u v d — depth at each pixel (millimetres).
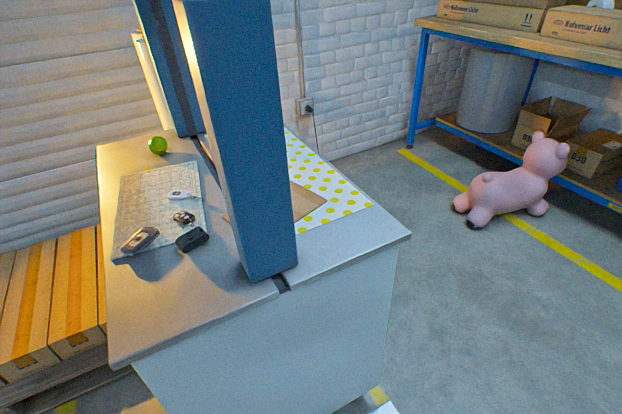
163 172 969
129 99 1695
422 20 2097
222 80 413
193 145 1102
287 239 611
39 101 1537
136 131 1790
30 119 1554
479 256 1749
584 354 1323
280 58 1991
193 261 692
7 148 1575
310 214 789
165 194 880
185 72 1043
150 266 688
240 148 472
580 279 1602
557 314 1465
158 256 709
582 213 1965
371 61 2286
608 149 1819
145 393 1297
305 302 697
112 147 1122
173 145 1110
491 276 1645
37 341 1204
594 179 1873
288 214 580
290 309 686
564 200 2066
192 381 663
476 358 1334
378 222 756
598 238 1803
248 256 589
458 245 1819
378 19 2146
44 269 1481
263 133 476
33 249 1587
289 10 1873
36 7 1375
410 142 2634
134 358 544
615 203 1734
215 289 633
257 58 418
